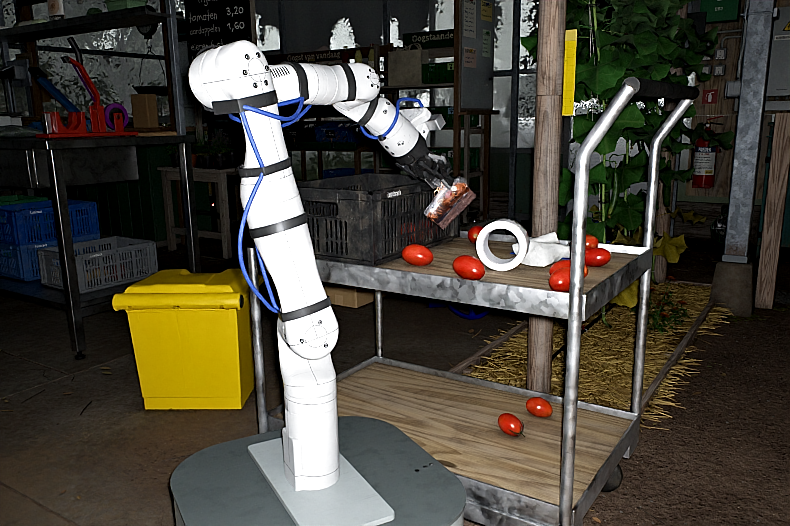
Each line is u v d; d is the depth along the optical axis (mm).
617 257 1534
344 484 1171
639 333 1606
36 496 1717
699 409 2162
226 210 4572
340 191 1457
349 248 1486
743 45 3014
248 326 2279
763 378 2405
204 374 2181
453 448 1523
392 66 5910
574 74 2000
